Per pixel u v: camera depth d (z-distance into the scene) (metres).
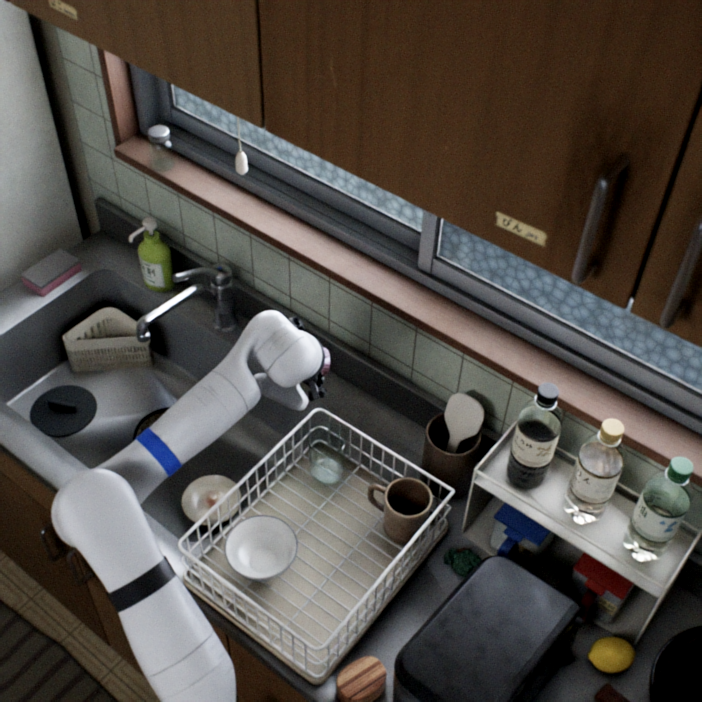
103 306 2.128
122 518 1.053
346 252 1.696
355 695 1.386
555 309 1.503
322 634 1.486
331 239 1.720
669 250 0.761
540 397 1.349
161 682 1.051
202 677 1.051
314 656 1.439
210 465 1.929
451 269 1.589
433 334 1.581
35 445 1.731
